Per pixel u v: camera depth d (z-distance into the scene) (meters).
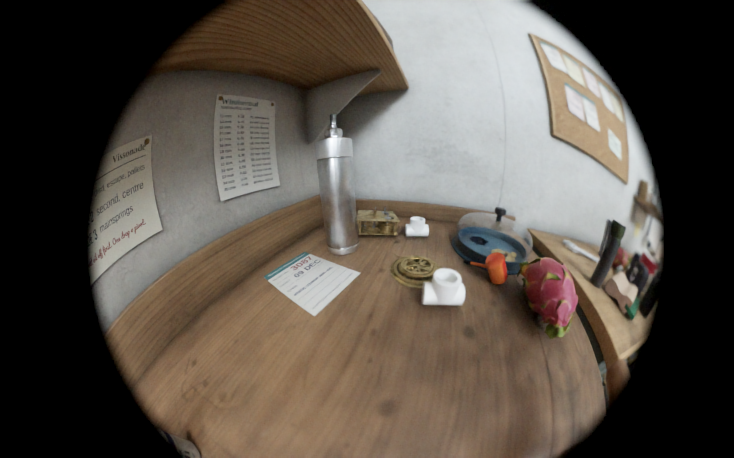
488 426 0.052
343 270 0.268
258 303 0.192
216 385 0.069
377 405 0.092
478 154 0.365
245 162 0.223
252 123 0.204
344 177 0.254
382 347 0.146
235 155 0.198
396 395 0.100
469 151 0.372
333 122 0.225
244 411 0.060
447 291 0.167
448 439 0.054
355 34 0.106
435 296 0.179
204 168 0.149
